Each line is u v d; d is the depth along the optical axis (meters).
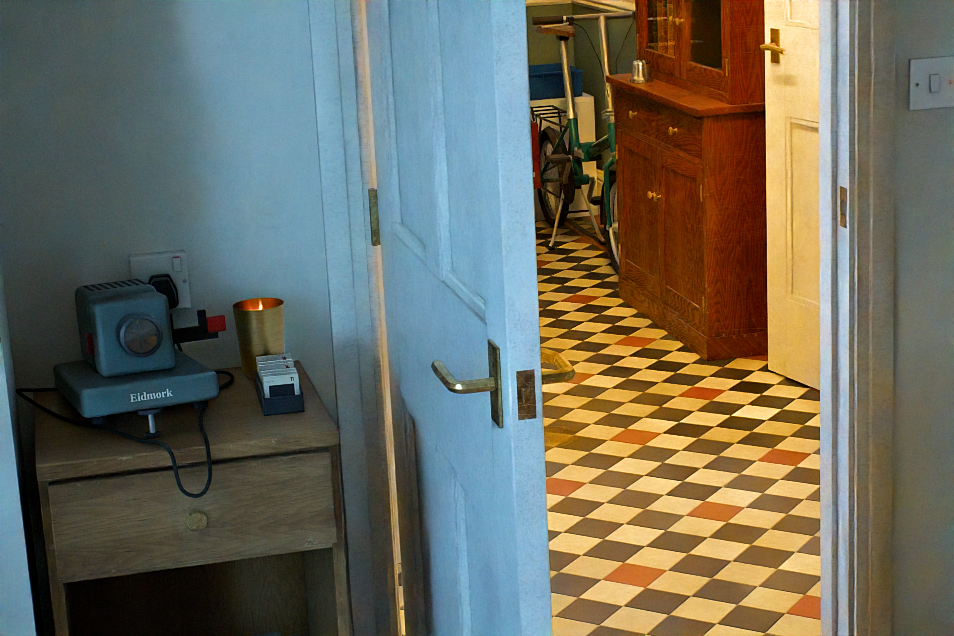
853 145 3.074
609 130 6.873
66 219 2.796
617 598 4.075
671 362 5.842
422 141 2.503
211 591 2.971
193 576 2.958
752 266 5.793
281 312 2.798
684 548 4.338
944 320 3.190
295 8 2.804
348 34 2.823
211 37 2.784
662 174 6.075
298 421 2.610
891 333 3.154
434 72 2.398
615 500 4.669
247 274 2.881
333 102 2.835
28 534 2.680
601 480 4.818
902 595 3.299
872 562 3.251
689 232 5.894
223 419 2.636
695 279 5.886
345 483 2.983
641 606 4.027
